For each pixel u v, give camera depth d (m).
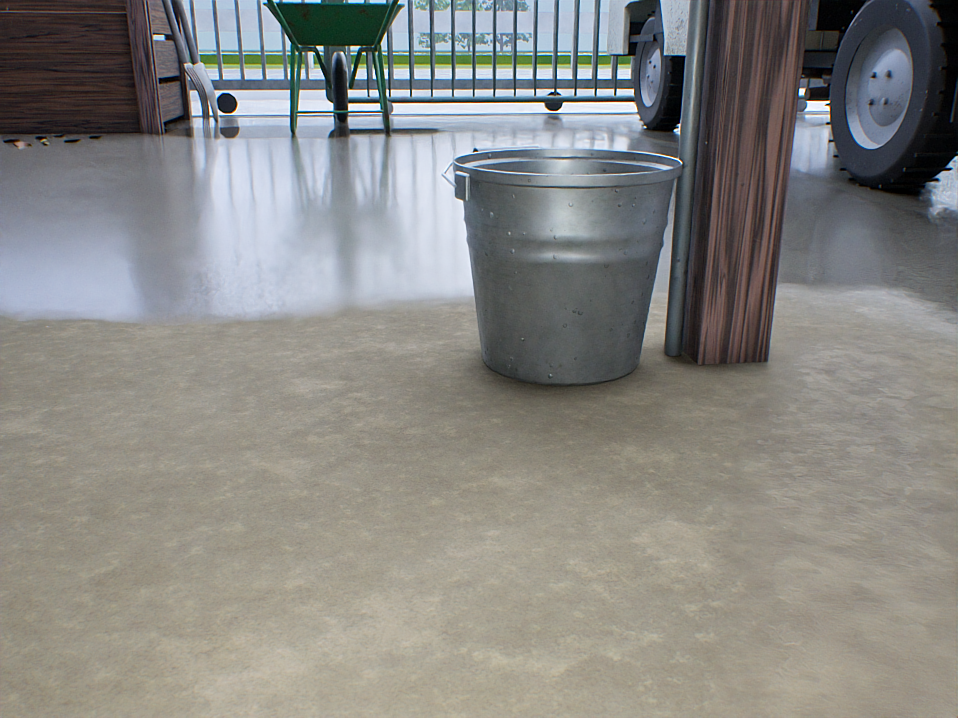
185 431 0.879
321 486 0.769
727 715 0.505
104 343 1.141
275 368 1.054
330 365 1.064
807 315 1.270
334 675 0.537
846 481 0.779
